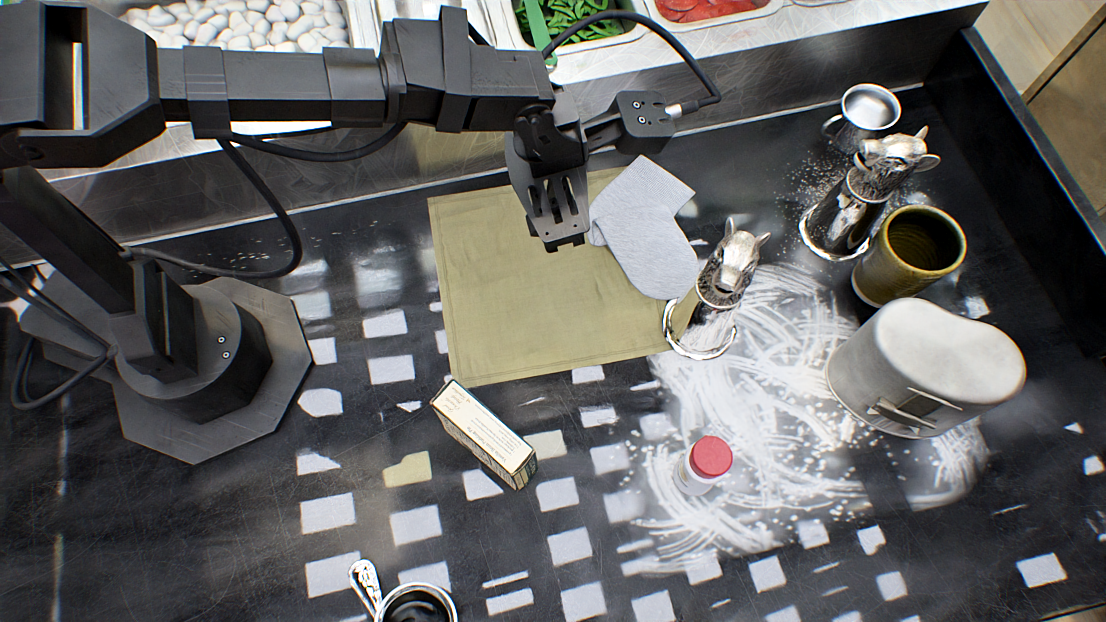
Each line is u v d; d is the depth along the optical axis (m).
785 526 0.707
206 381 0.685
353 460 0.735
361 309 0.806
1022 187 0.808
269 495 0.721
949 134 0.903
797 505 0.715
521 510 0.714
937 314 0.664
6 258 0.817
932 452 0.737
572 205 0.607
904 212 0.734
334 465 0.733
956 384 0.636
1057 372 0.772
